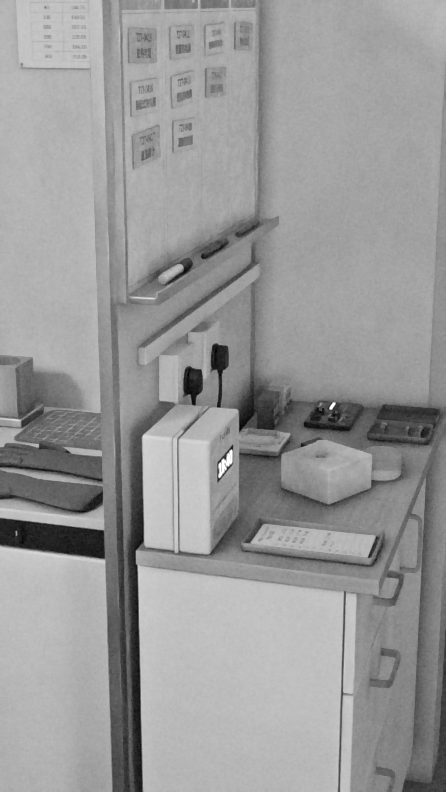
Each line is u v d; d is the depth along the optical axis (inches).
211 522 77.41
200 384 85.12
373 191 101.33
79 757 94.77
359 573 75.45
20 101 107.69
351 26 98.19
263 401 100.03
